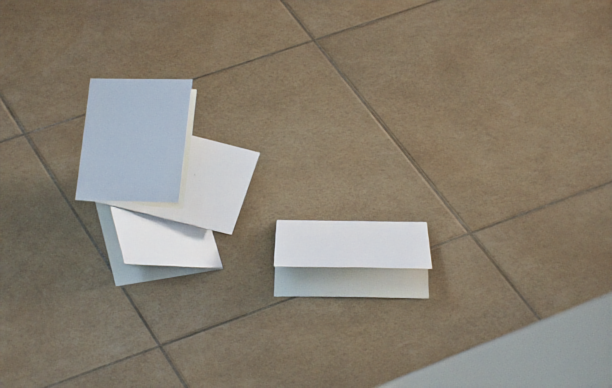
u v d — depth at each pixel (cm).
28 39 186.2
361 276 166.4
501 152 176.2
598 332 63.8
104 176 165.2
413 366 160.3
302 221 170.5
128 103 166.2
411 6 189.0
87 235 169.8
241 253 168.4
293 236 167.4
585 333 63.8
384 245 165.8
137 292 165.6
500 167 175.0
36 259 168.0
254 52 184.9
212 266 166.7
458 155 176.0
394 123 178.6
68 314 164.0
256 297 165.2
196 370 160.1
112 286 166.0
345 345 161.7
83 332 162.7
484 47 185.2
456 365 63.0
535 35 186.3
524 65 183.6
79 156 176.0
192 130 178.1
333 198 172.6
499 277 166.5
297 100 180.6
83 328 163.0
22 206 172.1
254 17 188.1
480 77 182.6
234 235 169.7
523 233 169.8
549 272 166.9
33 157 176.0
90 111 167.1
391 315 163.8
